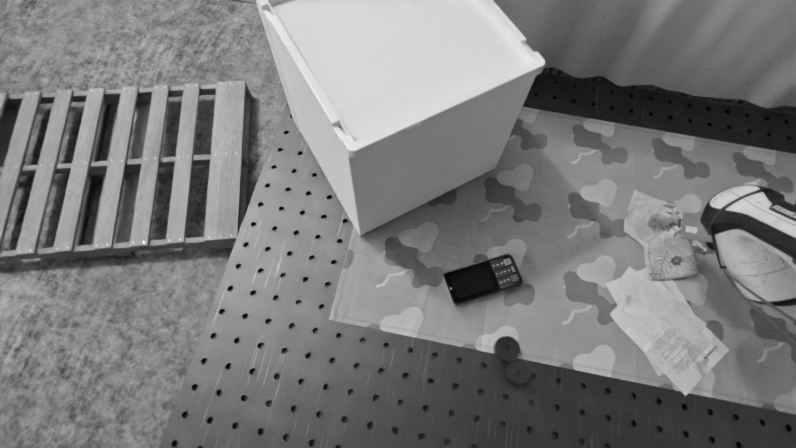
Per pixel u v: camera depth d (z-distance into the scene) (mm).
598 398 906
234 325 943
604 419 891
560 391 909
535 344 944
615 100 1207
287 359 919
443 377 914
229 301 963
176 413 873
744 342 958
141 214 1834
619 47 1141
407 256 1014
